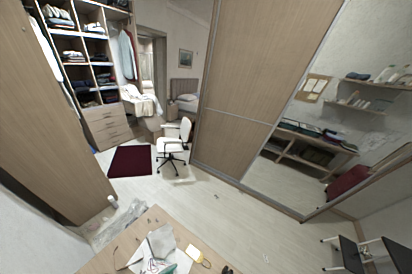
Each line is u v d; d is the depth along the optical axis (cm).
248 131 140.5
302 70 87.5
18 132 65.8
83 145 99.3
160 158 245.2
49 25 126.8
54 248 62.5
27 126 67.7
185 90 420.9
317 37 73.3
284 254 122.7
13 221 47.8
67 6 129.9
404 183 104.9
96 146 245.3
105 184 137.3
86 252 99.8
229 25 100.1
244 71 112.7
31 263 41.5
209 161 204.4
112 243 62.7
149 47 478.9
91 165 113.4
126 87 243.0
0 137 60.6
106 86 199.1
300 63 86.1
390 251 81.6
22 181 77.7
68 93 167.3
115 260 57.1
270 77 102.9
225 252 123.7
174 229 70.2
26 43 52.0
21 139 68.2
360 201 137.8
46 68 62.1
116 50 221.8
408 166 98.6
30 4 113.7
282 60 91.9
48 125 75.6
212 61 125.1
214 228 142.8
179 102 387.4
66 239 83.7
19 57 52.6
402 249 82.1
